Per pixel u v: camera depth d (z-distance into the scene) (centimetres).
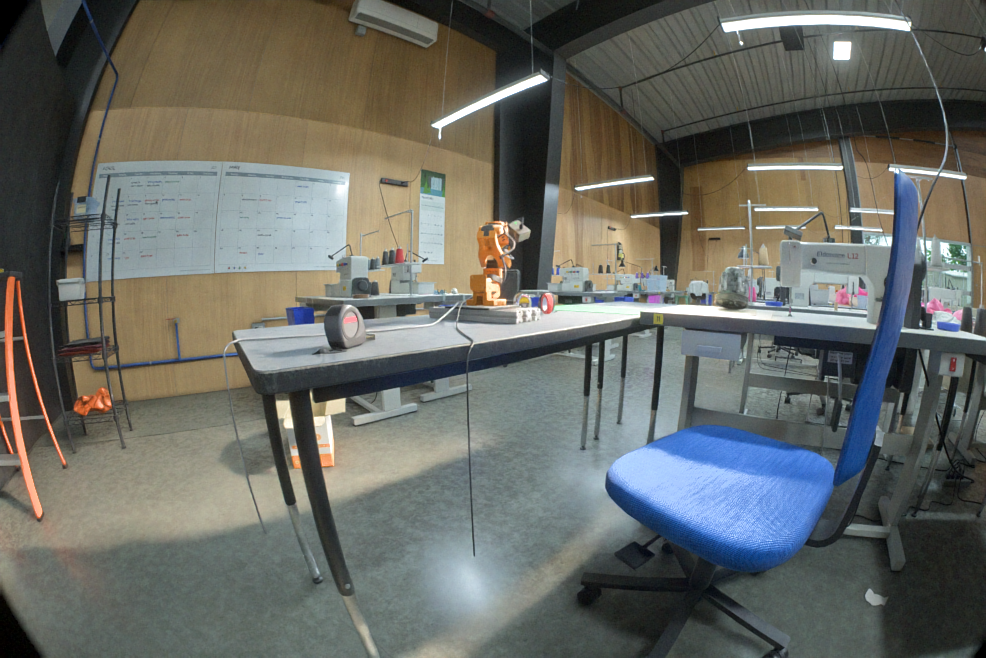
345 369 42.3
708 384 279.5
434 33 326.6
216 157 210.2
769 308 150.3
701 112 688.4
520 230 109.6
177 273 199.4
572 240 590.4
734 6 321.0
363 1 254.3
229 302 237.4
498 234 94.1
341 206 305.9
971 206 265.2
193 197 201.2
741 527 41.6
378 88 313.4
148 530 64.8
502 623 68.3
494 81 432.6
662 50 479.2
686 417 119.8
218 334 231.2
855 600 41.1
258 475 125.6
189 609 44.5
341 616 63.7
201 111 188.4
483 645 60.6
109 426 120.9
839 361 69.9
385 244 346.5
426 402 248.5
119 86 116.0
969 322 43.2
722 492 53.2
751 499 48.8
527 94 467.2
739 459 64.2
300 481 128.4
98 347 100.5
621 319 98.6
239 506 100.0
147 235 174.4
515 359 75.4
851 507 33.5
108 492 69.8
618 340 534.9
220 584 59.4
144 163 159.7
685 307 122.8
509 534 107.8
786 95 531.3
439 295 242.2
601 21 365.2
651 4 311.4
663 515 50.1
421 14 329.9
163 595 43.4
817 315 95.2
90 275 135.5
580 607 72.9
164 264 189.6
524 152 481.7
